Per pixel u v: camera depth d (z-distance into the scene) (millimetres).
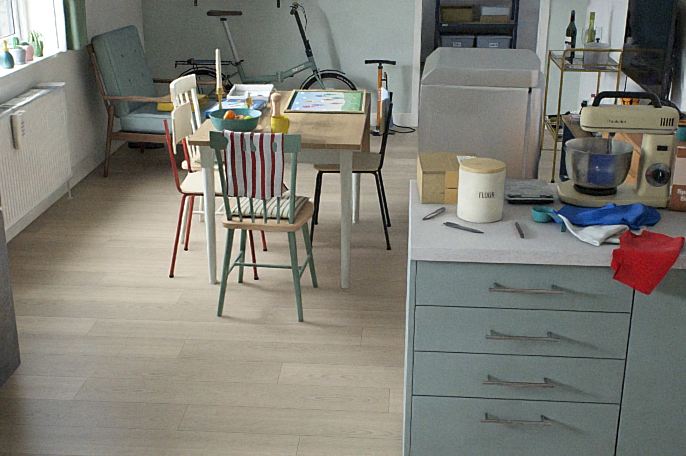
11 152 4875
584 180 2863
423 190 2884
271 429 3350
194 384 3656
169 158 6806
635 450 2729
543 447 2747
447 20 10372
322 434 3321
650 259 2493
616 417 2697
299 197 4358
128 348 3944
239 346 3966
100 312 4283
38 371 3752
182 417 3425
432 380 2698
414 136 7487
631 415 2692
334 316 4256
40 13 5762
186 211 5078
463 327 2635
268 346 3968
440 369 2685
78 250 5029
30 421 3397
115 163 6668
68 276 4685
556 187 3073
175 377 3708
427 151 5014
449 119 4941
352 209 5721
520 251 2524
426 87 4900
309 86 7440
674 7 4670
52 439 3285
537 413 2711
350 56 7664
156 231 5321
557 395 2687
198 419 3412
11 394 3579
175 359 3852
